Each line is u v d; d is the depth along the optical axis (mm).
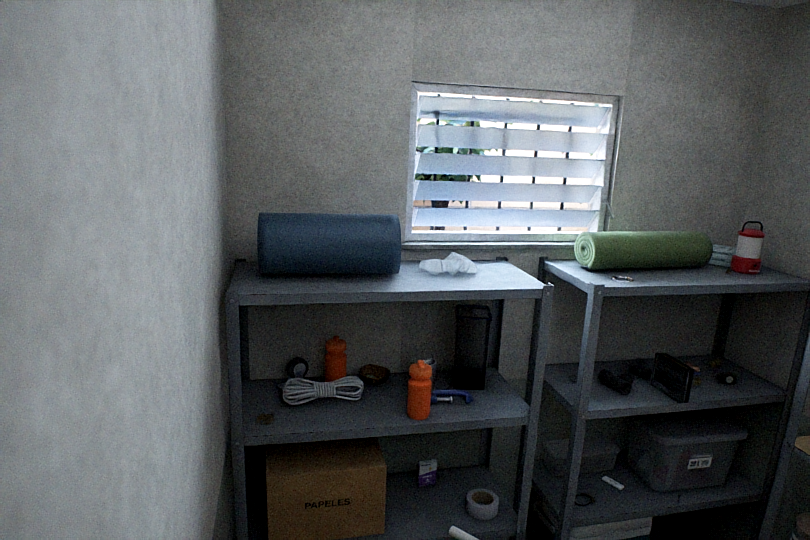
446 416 1797
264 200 1862
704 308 2360
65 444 435
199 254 1191
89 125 503
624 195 2144
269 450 1864
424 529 1902
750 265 2017
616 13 1960
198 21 1190
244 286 1599
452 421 1767
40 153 397
